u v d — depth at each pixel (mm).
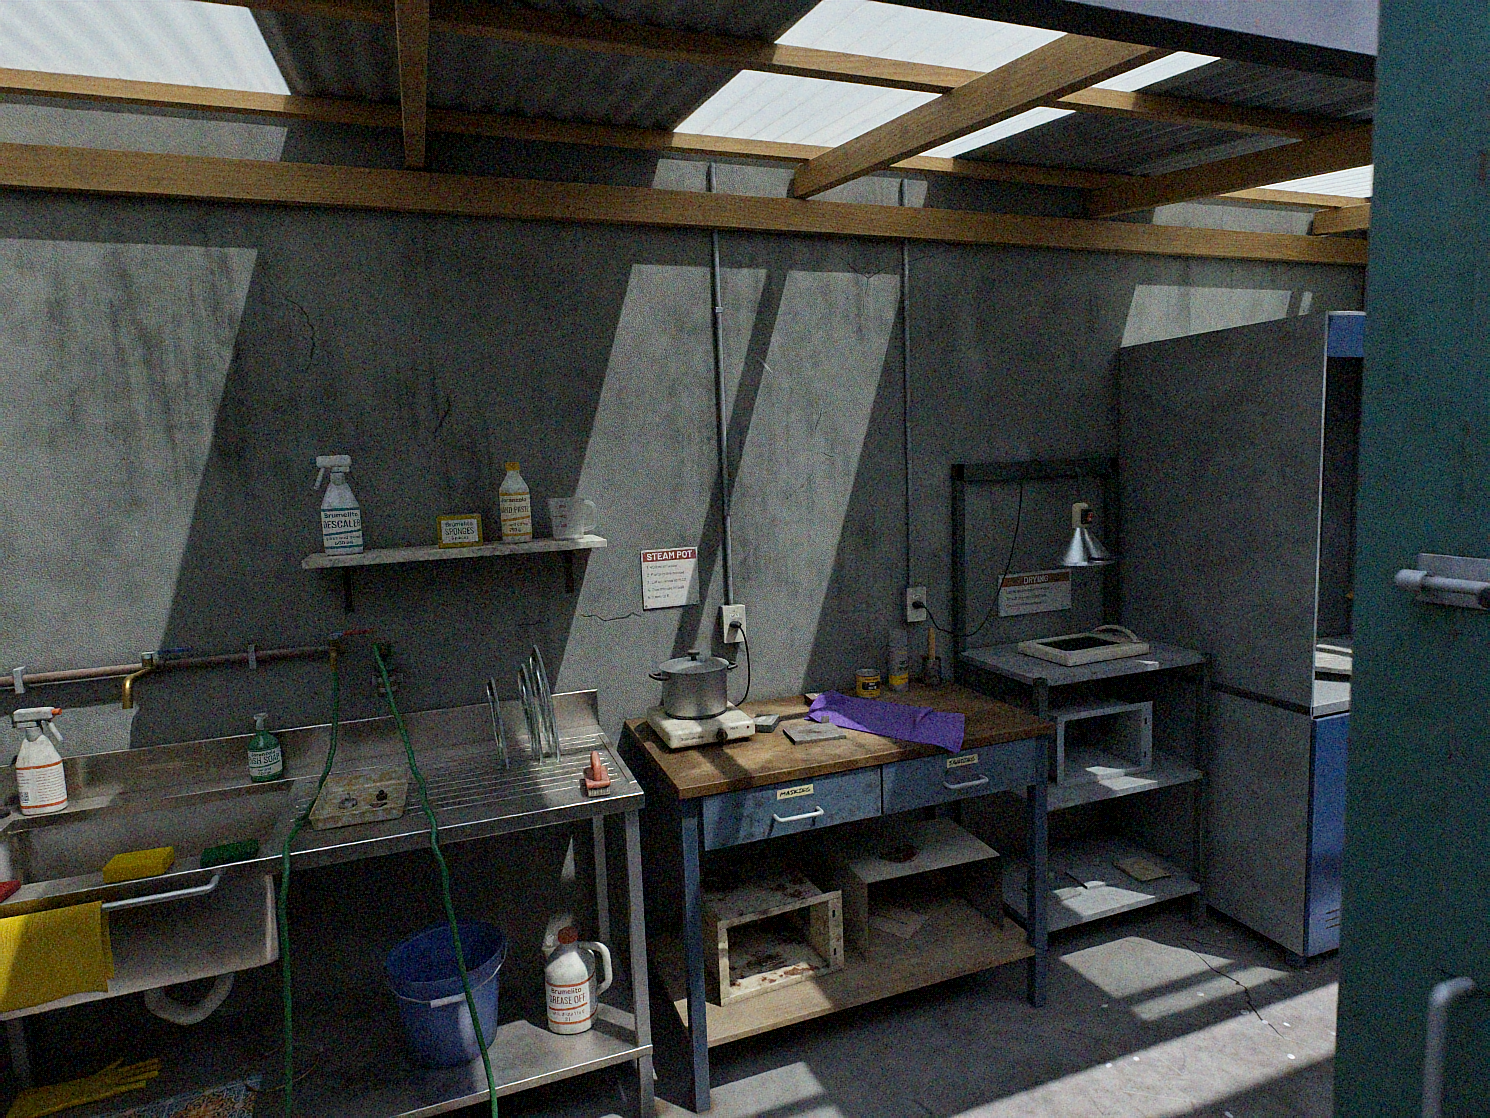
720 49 1680
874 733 2410
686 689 2390
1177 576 2996
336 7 1449
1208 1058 2320
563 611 2546
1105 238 3043
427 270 2331
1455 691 838
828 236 2726
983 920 2697
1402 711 892
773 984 2380
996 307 2966
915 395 2889
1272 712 2691
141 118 2080
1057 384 3085
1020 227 2917
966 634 3050
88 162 2016
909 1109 2183
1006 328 2988
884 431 2861
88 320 2081
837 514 2829
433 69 1926
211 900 1813
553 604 2534
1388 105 861
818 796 2213
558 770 2229
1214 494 2829
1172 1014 2505
